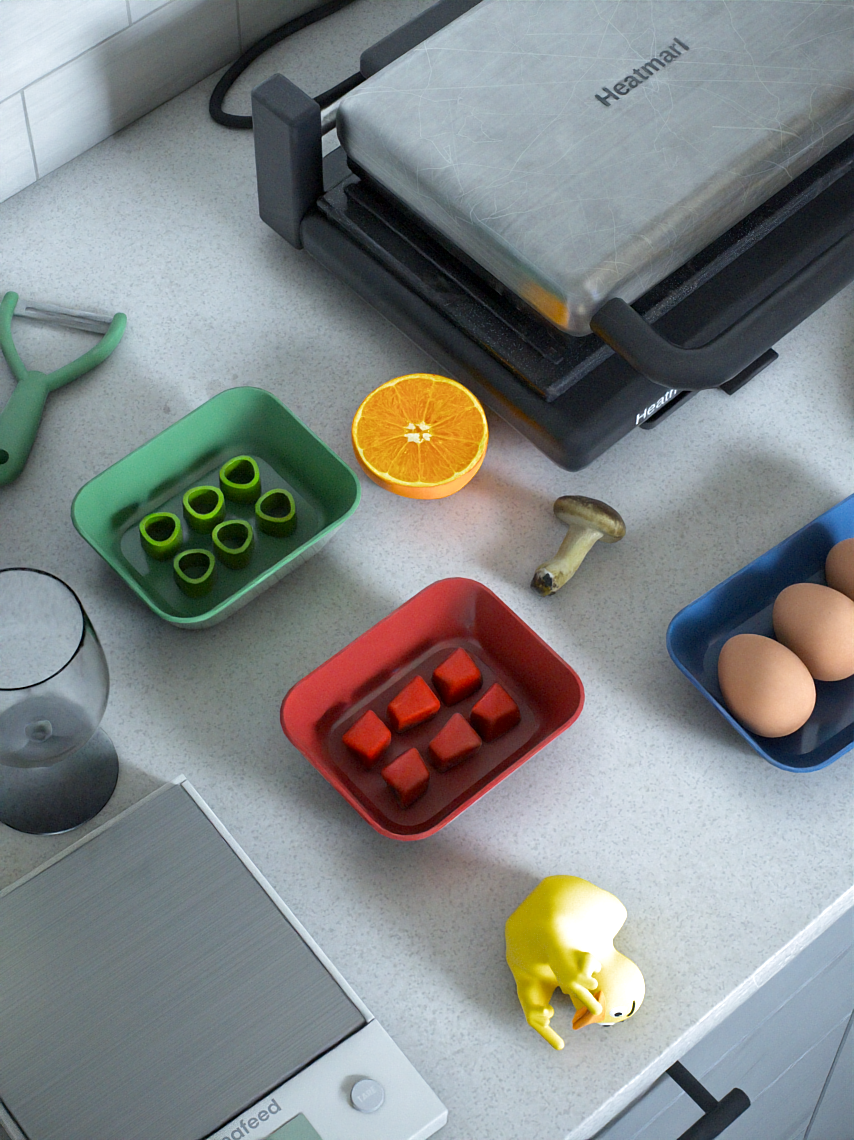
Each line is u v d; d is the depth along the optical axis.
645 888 1.182
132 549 1.277
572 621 1.265
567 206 1.263
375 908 1.175
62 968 1.132
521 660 1.225
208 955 1.137
